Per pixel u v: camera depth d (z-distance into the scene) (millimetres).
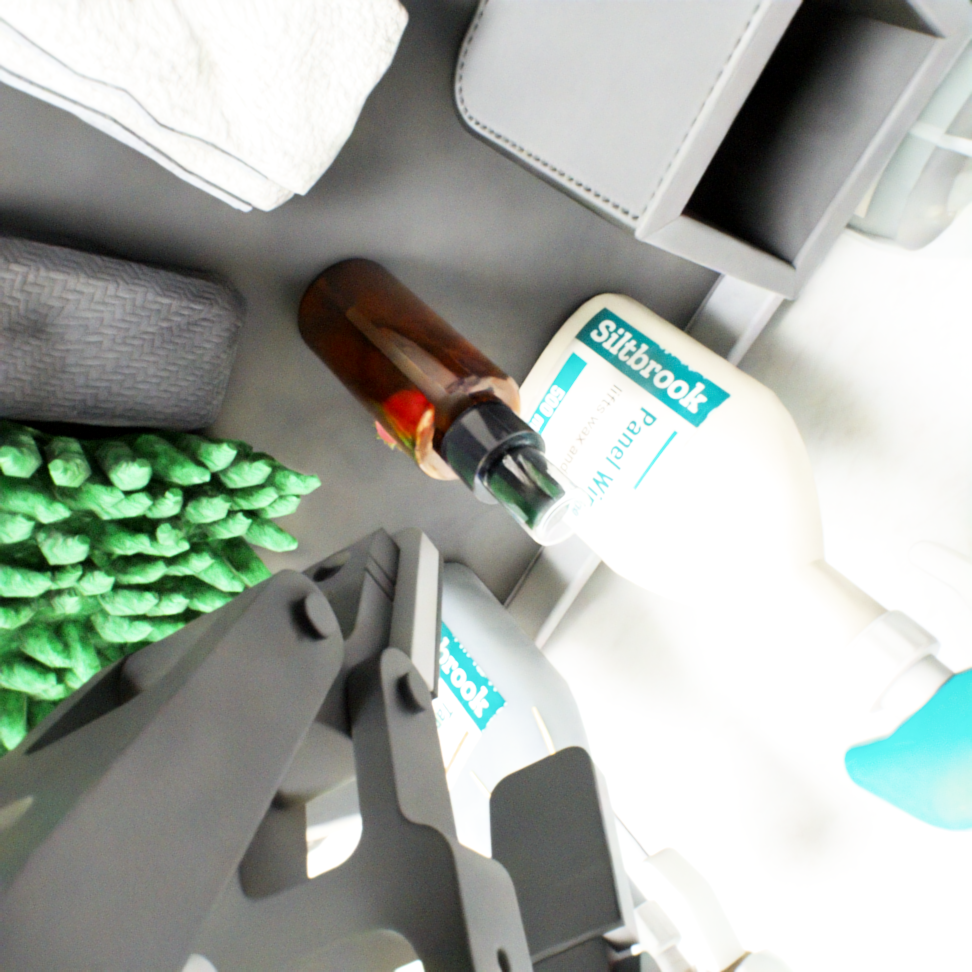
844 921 415
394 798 86
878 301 431
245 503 285
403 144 282
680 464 329
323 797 490
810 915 425
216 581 296
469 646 397
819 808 427
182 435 277
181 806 59
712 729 468
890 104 257
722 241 244
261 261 278
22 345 231
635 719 500
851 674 292
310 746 92
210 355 263
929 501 407
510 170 314
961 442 400
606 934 131
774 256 273
